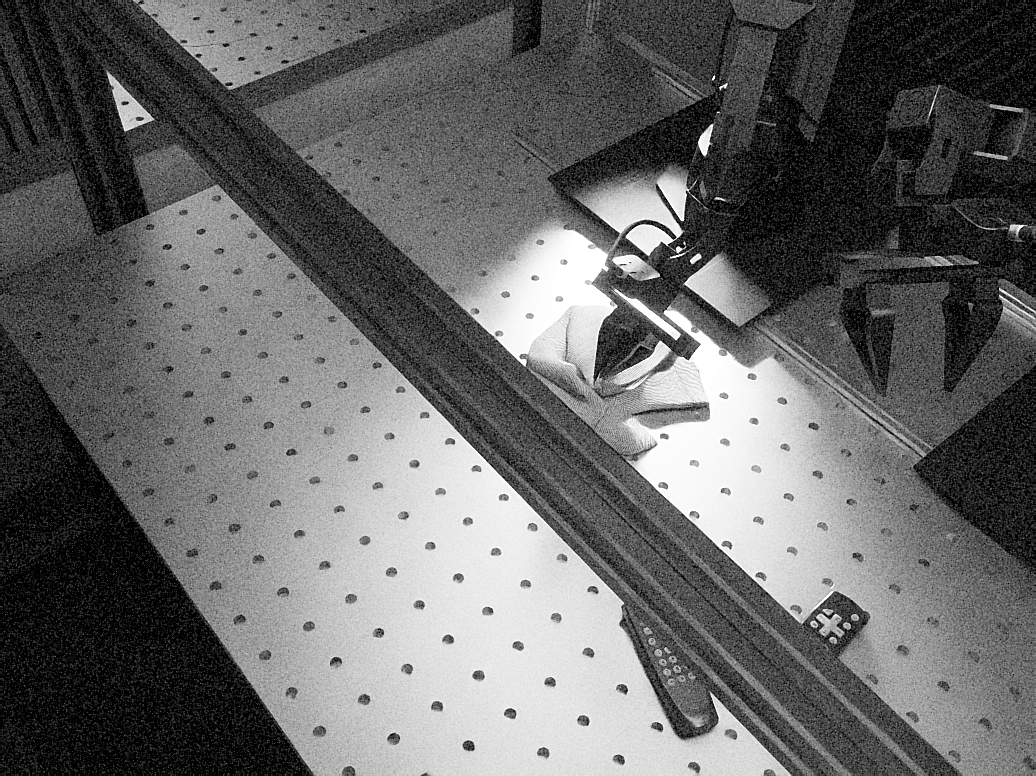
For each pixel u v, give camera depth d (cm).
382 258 31.1
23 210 151.6
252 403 128.2
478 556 115.5
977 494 120.0
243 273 142.5
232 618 109.7
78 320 135.9
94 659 183.9
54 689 180.2
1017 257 71.7
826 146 285.9
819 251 145.5
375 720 103.3
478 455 124.3
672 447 126.1
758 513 120.5
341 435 125.5
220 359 132.5
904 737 22.3
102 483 169.6
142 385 129.4
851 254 79.7
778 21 114.2
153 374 130.5
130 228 147.4
